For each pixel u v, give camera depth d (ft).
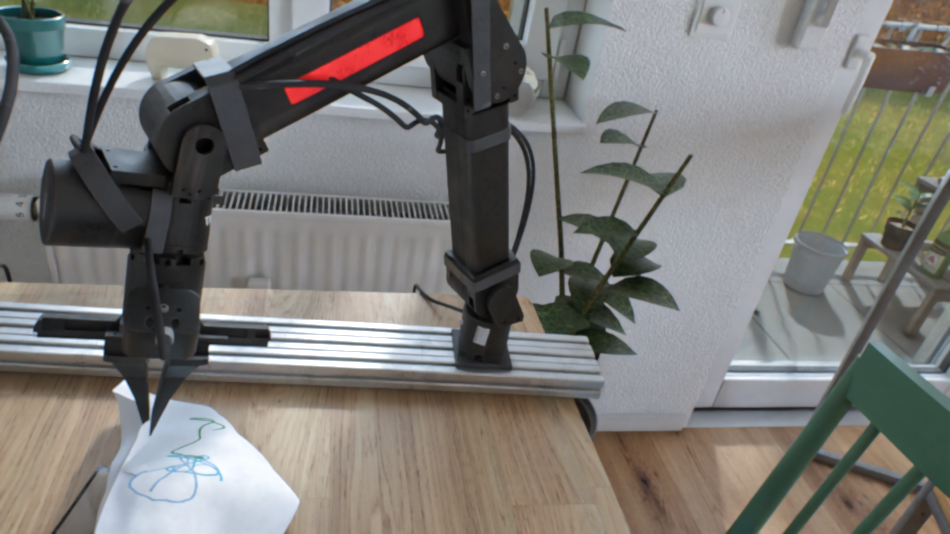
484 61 1.825
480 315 2.446
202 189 1.606
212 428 2.178
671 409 6.103
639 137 4.598
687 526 5.283
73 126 4.009
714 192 4.925
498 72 1.883
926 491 3.929
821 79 4.566
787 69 4.490
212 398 2.450
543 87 4.770
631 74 4.349
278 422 2.391
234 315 2.881
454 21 1.787
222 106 1.532
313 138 4.263
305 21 4.244
